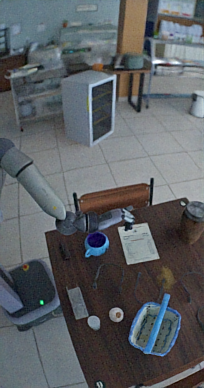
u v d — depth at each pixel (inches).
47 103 115.84
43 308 52.55
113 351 31.15
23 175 22.95
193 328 34.42
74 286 37.44
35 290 55.16
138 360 30.55
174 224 47.86
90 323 30.54
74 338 31.75
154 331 25.52
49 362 51.32
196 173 106.31
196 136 128.85
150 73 127.82
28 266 59.17
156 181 99.99
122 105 147.70
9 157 22.34
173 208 50.64
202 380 26.60
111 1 151.03
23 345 53.03
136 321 30.76
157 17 177.53
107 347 31.47
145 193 52.53
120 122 131.21
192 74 135.94
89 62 175.17
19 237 75.88
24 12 129.73
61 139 115.86
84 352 30.51
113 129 120.62
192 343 32.75
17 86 104.20
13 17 128.84
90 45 161.81
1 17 122.93
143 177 100.89
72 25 150.75
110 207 51.46
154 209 49.97
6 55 143.15
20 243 74.40
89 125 101.73
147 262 41.78
